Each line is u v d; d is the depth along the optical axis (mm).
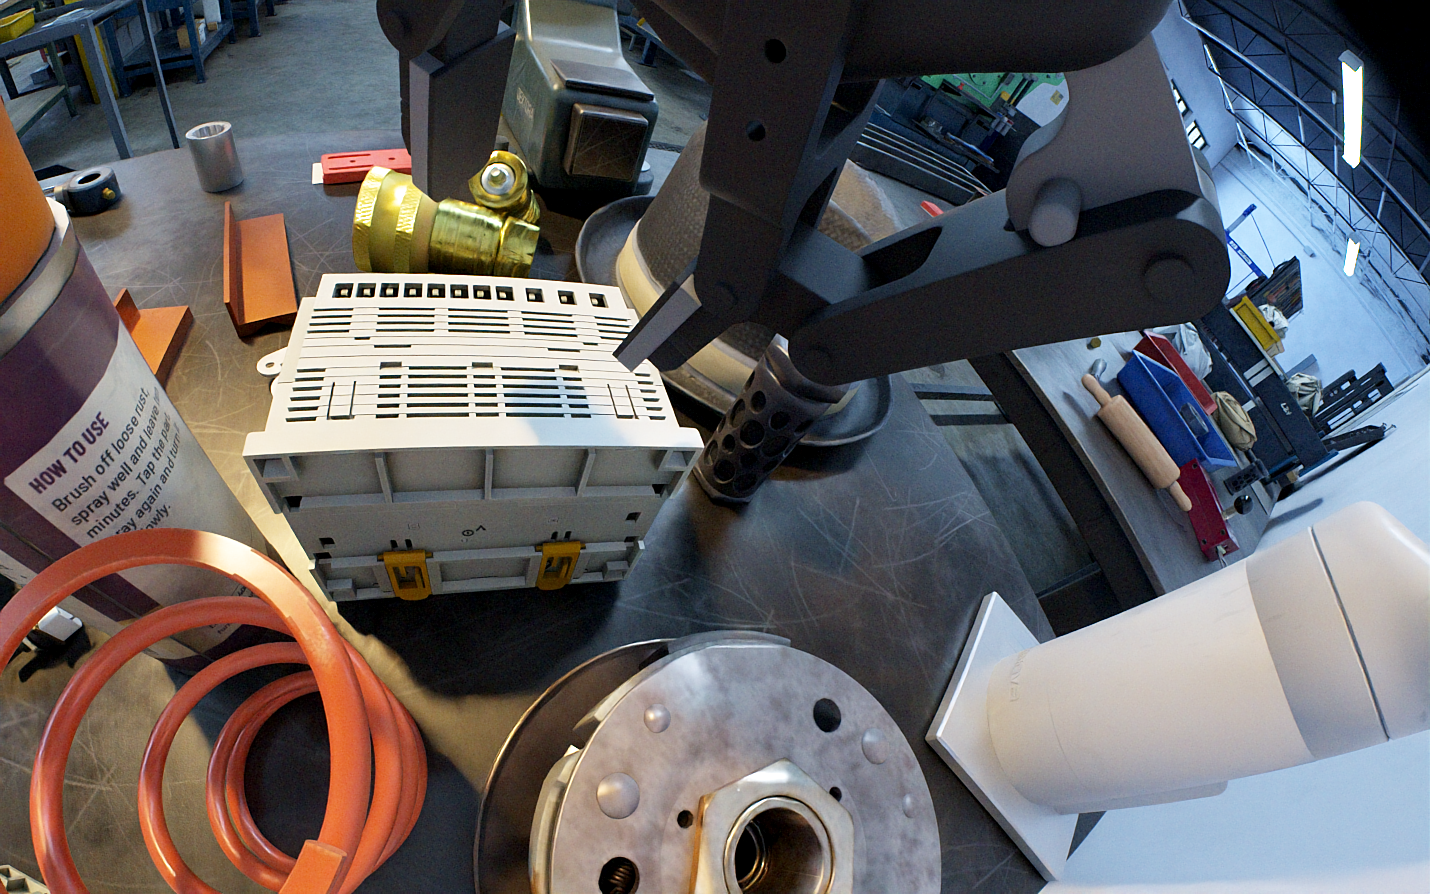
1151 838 242
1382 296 3330
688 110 3234
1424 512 259
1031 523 1891
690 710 121
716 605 234
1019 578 308
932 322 55
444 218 244
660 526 246
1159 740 145
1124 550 429
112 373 77
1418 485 327
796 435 211
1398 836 78
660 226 276
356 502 137
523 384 141
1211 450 656
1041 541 1858
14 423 57
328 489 133
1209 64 3547
